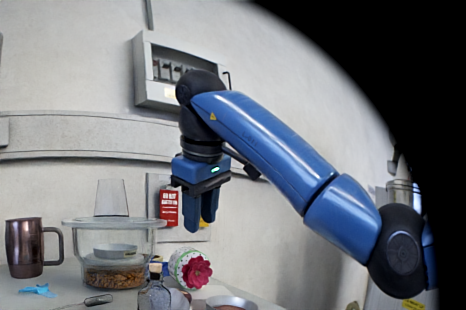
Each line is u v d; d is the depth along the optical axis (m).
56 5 0.646
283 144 0.244
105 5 0.689
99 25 0.722
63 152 0.821
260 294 1.326
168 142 0.909
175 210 1.009
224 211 1.116
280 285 1.364
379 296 0.776
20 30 0.657
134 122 0.852
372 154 1.451
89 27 0.717
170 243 1.081
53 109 0.802
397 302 0.693
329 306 1.630
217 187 0.446
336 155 1.278
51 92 0.779
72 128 0.803
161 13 0.750
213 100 0.288
